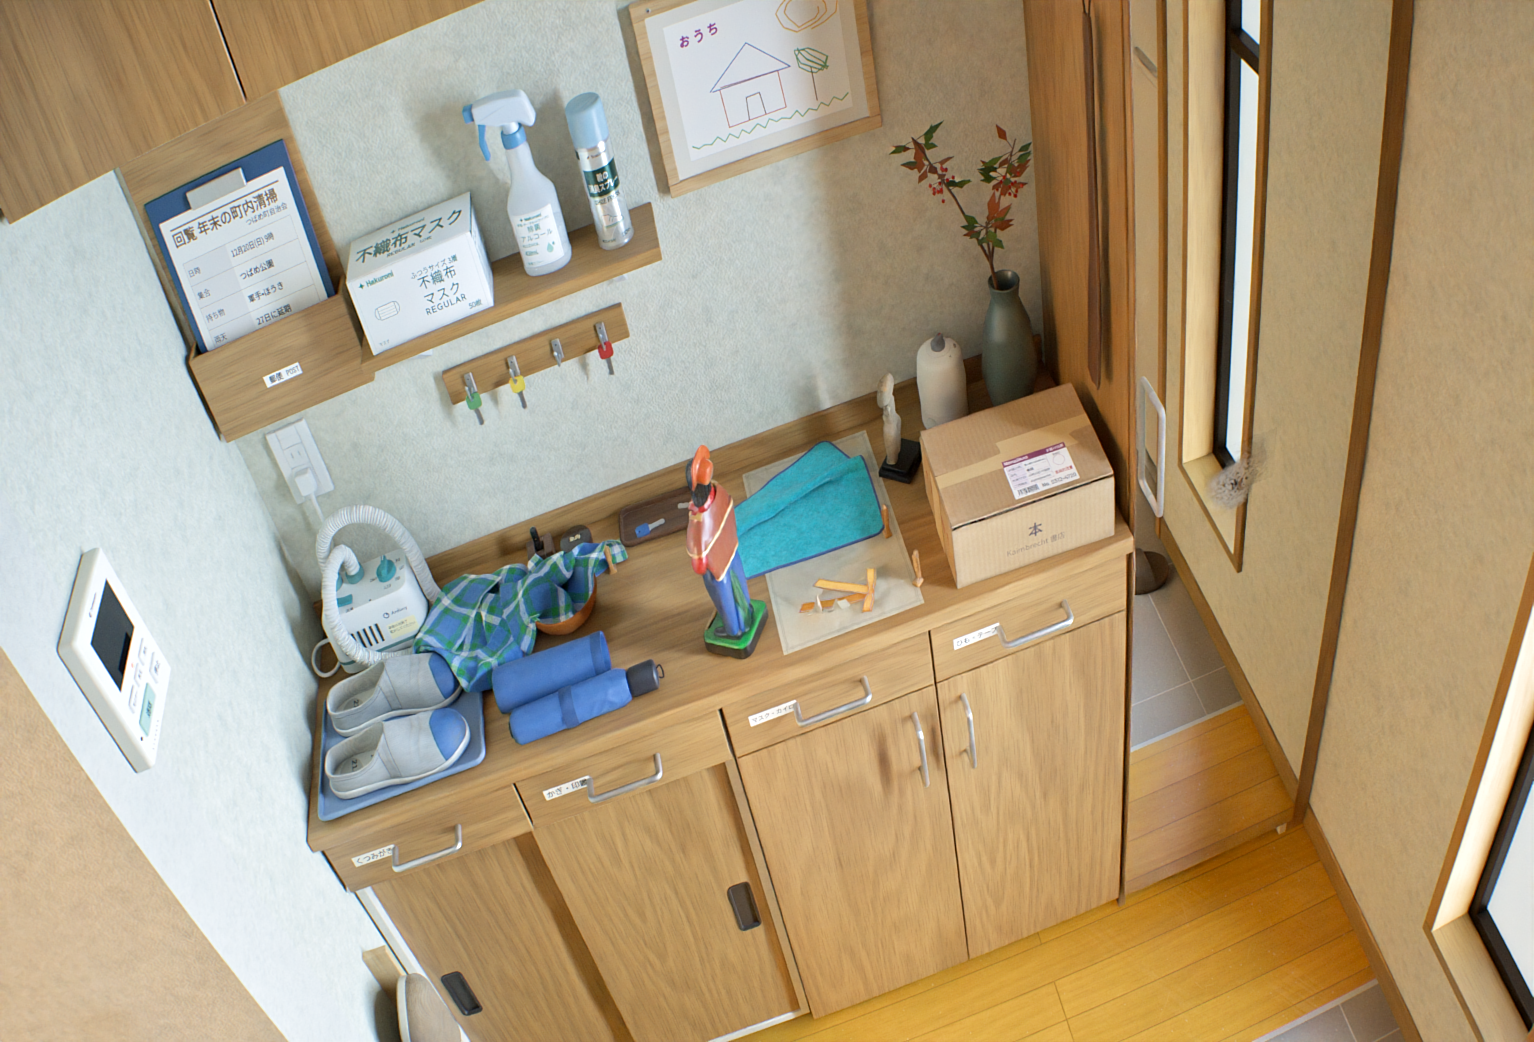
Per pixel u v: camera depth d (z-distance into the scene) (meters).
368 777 1.725
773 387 1.981
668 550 1.950
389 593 1.844
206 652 1.524
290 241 1.602
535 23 1.558
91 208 1.406
